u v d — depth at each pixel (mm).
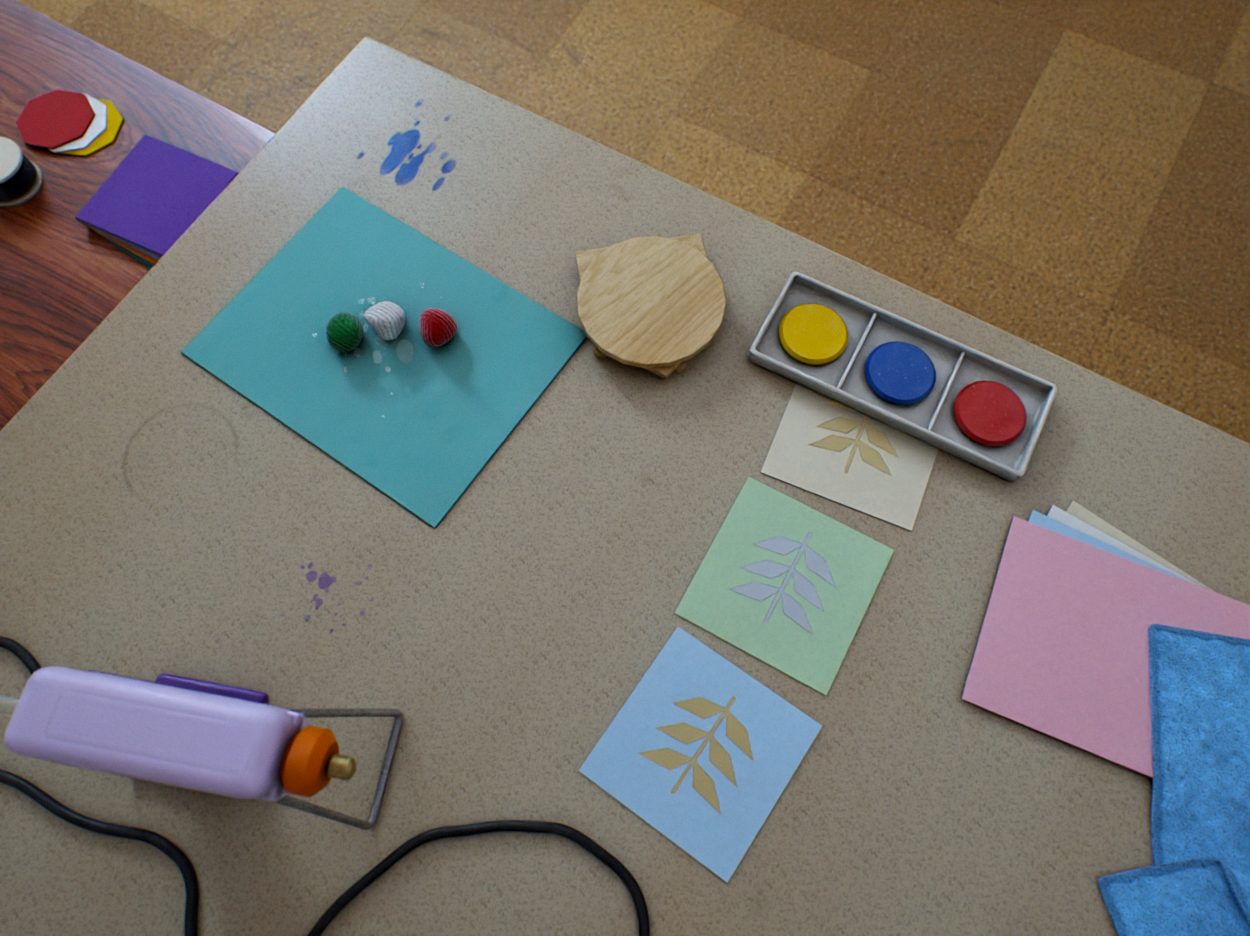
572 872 420
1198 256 1604
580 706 448
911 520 483
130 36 1820
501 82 1768
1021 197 1655
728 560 475
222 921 413
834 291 524
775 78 1767
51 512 489
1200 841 420
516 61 1789
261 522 486
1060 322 1555
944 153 1695
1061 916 411
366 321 513
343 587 472
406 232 554
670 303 515
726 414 508
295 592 471
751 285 540
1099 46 1792
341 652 459
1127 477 492
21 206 761
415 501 488
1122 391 512
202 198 746
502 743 442
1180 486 490
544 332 527
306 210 564
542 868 420
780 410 509
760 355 508
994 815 428
